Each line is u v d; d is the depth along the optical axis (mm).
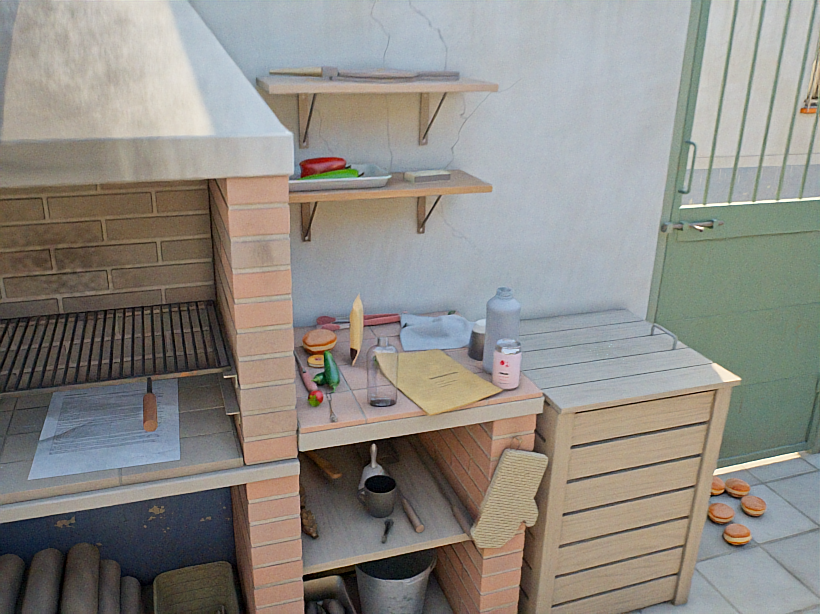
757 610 2304
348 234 2112
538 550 2057
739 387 2876
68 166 1287
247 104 1386
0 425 1711
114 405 1813
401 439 2371
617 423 1972
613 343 2247
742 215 2570
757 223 2605
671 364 2118
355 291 2181
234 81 1384
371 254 2157
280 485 1670
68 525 2138
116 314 1910
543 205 2290
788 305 2816
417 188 1898
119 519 2185
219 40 1822
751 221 2593
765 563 2511
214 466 1603
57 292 1839
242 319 1502
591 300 2479
